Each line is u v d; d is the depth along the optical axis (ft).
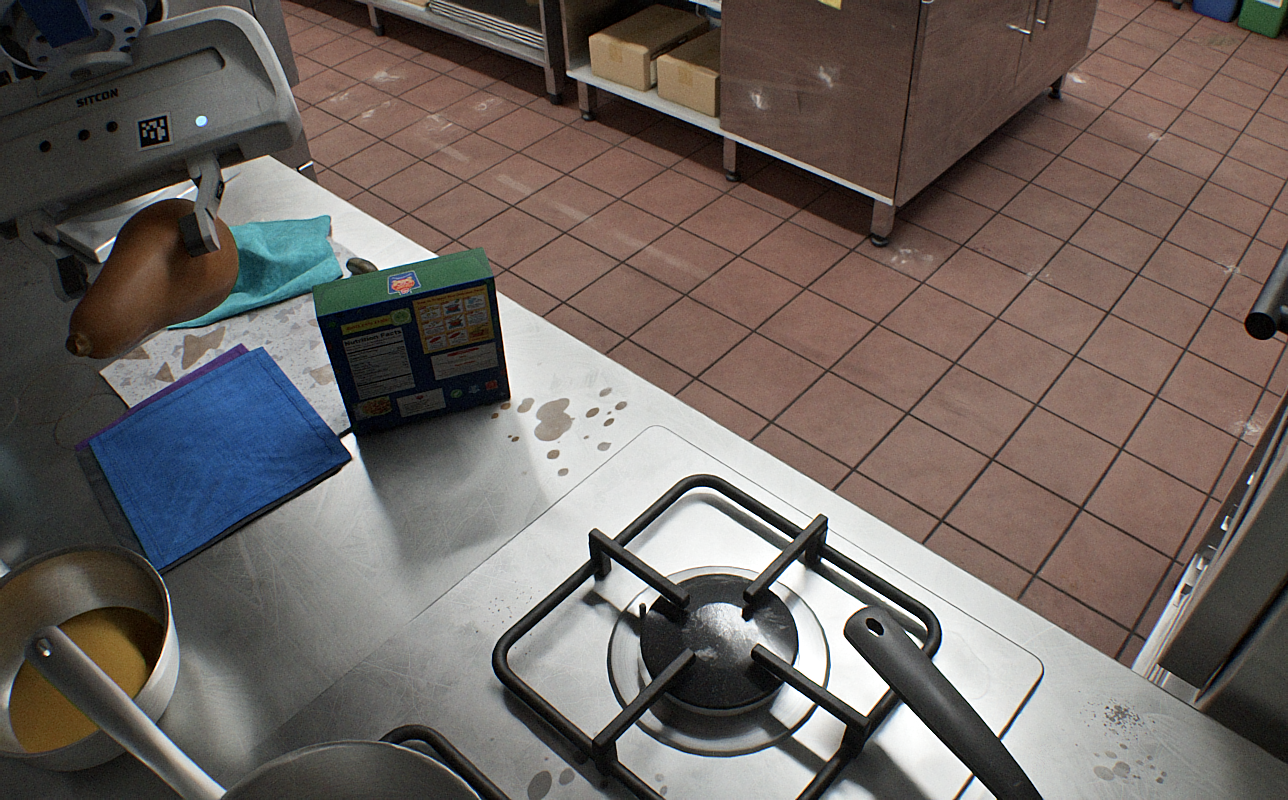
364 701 1.958
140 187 1.558
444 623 2.092
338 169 9.148
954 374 6.800
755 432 6.487
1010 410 6.527
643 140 9.235
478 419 2.559
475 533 2.291
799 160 7.851
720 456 2.434
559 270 7.826
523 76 10.343
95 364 2.789
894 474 6.174
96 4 1.468
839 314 7.307
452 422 2.555
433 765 1.452
